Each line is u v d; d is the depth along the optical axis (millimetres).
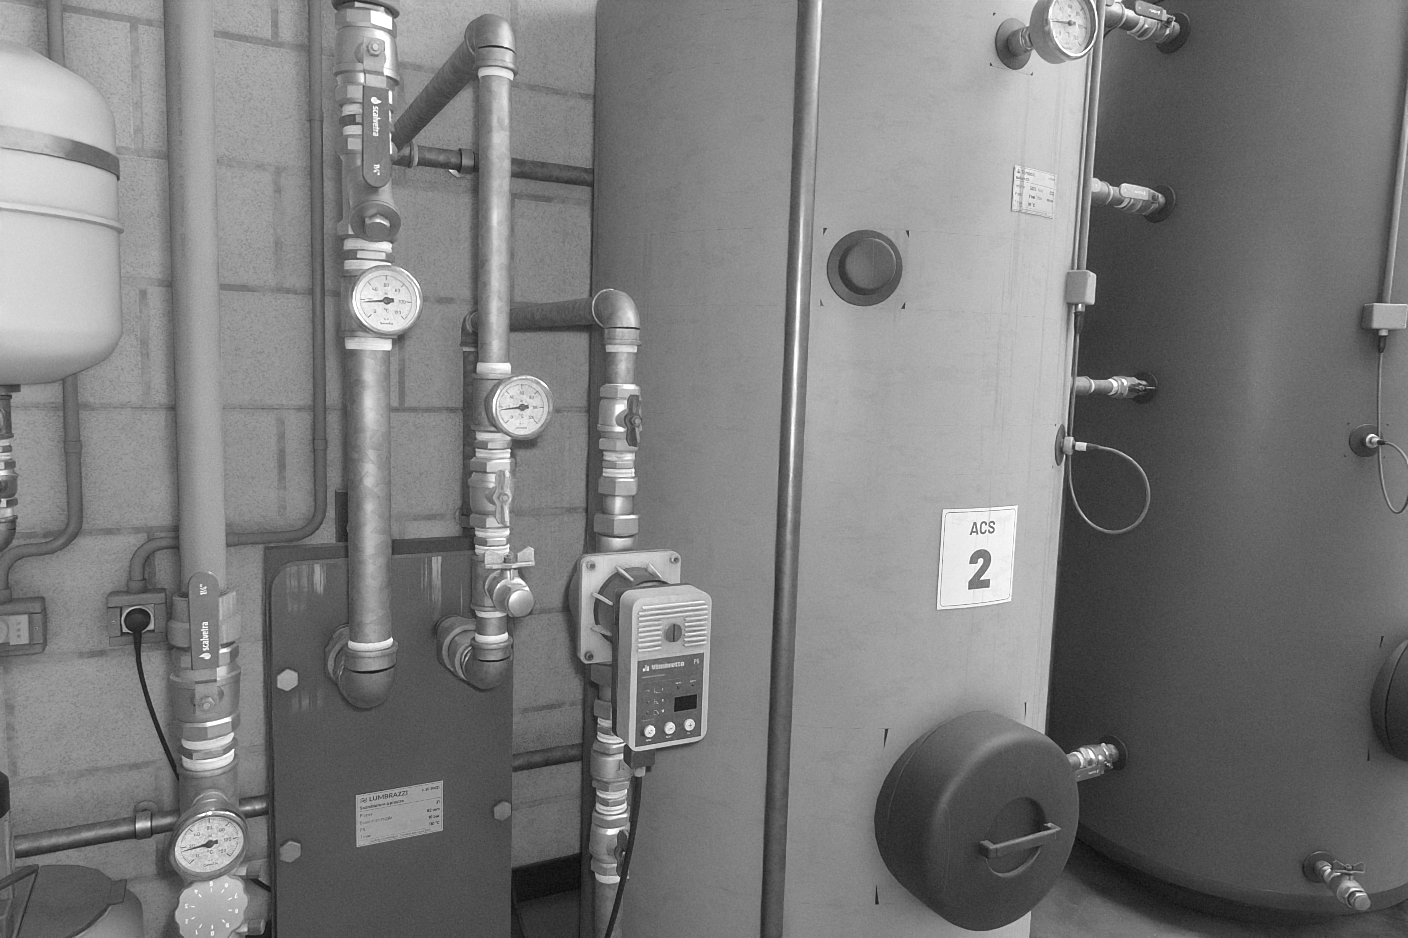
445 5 1674
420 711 1240
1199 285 1796
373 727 1214
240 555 1621
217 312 896
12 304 1146
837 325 1159
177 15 848
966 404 1194
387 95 898
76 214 1194
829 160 1139
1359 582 1733
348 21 909
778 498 1118
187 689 906
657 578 1052
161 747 1598
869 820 1229
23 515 1472
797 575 1124
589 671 1473
